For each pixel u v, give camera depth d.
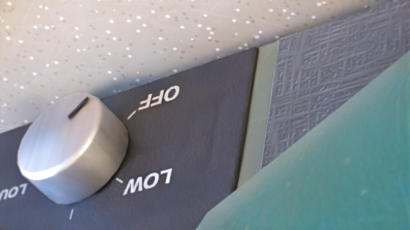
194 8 0.302
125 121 0.303
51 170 0.280
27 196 0.308
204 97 0.288
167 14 0.306
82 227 0.281
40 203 0.301
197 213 0.256
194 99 0.290
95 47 0.323
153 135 0.290
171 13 0.305
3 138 0.340
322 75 0.264
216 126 0.276
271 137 0.259
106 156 0.285
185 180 0.268
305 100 0.261
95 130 0.282
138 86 0.312
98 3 0.307
